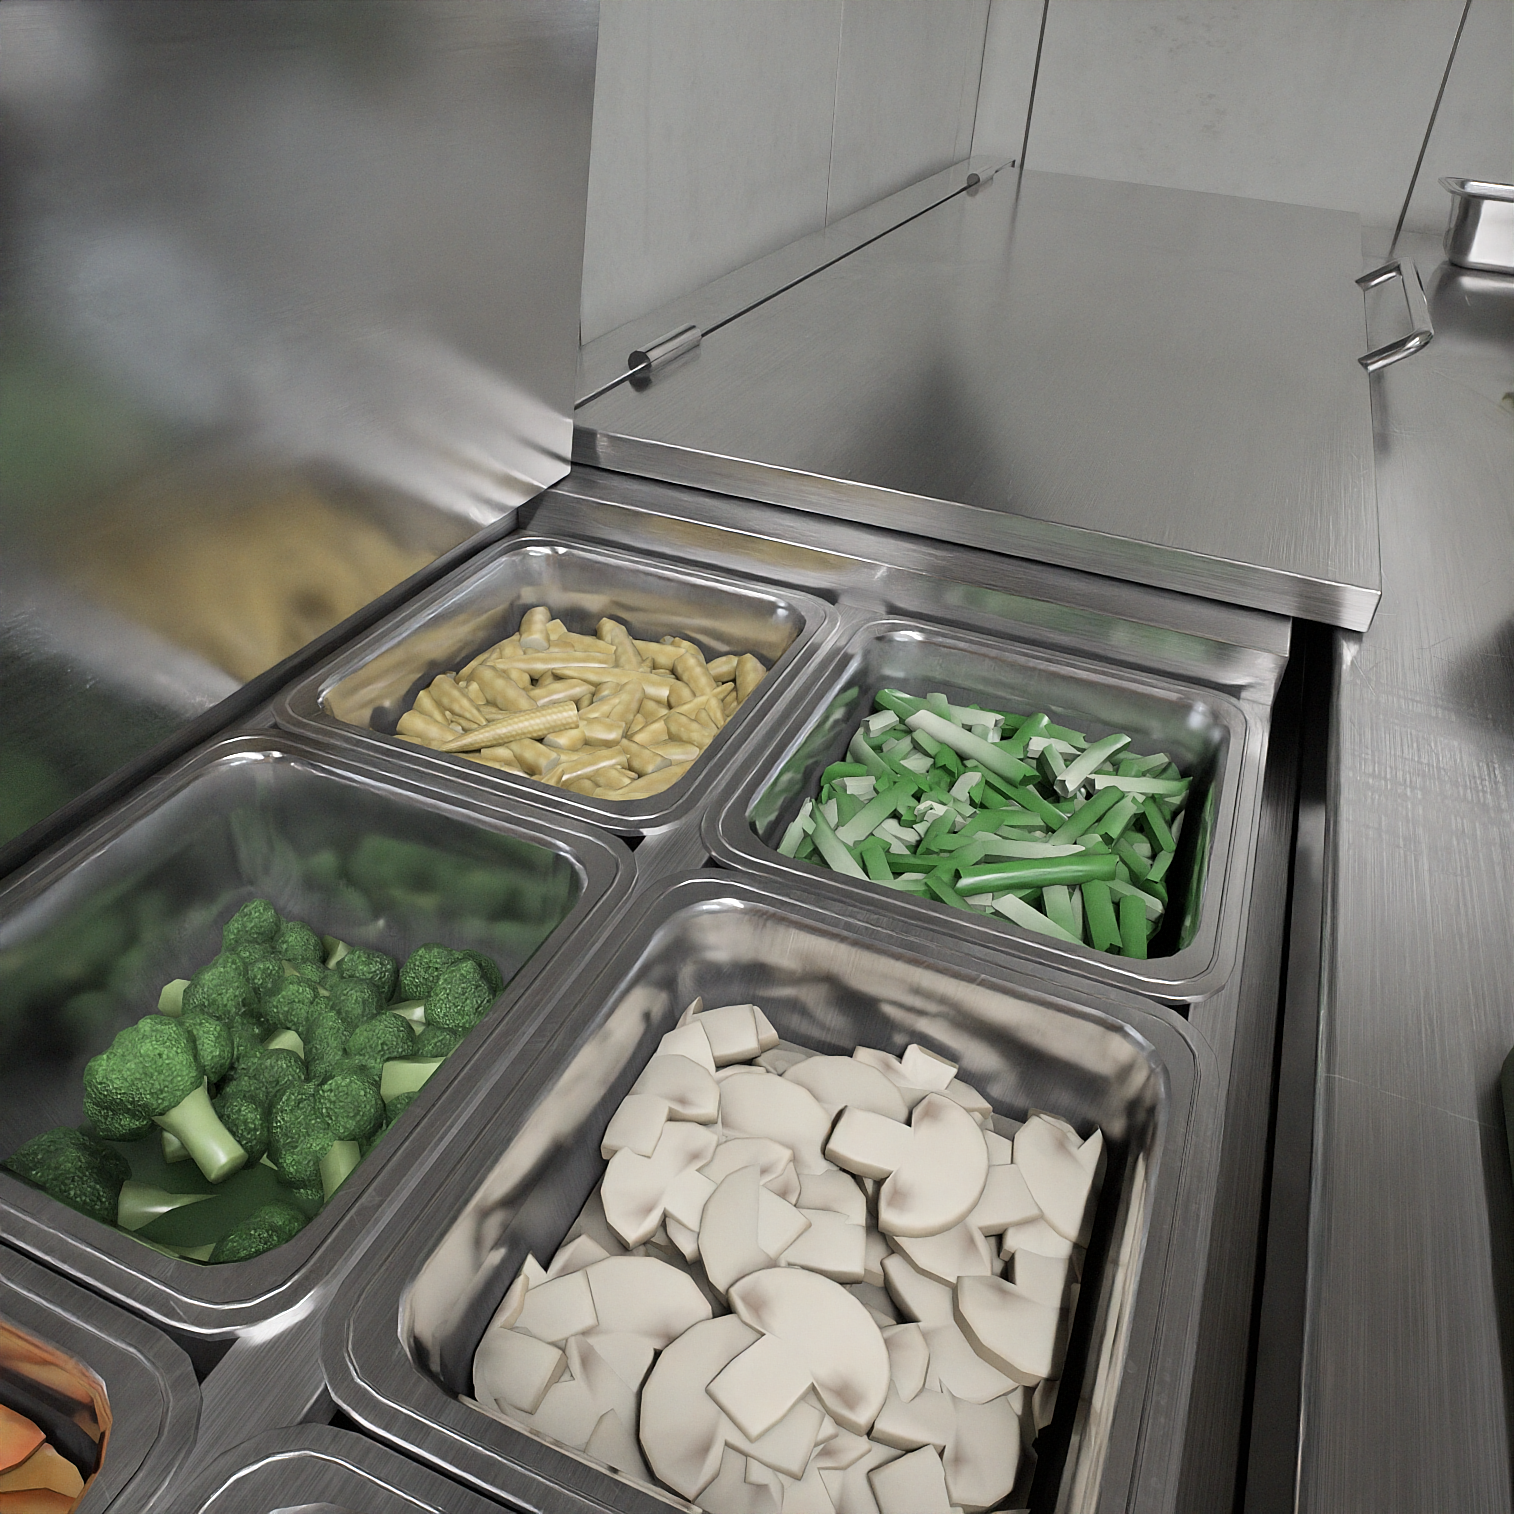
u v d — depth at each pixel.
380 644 0.451
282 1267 0.242
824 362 0.640
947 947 0.330
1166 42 1.205
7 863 0.337
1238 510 0.500
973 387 0.618
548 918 0.370
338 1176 0.327
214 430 0.330
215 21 0.281
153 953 0.371
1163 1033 0.308
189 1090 0.314
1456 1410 0.210
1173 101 1.230
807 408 0.577
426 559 0.454
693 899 0.342
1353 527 0.493
